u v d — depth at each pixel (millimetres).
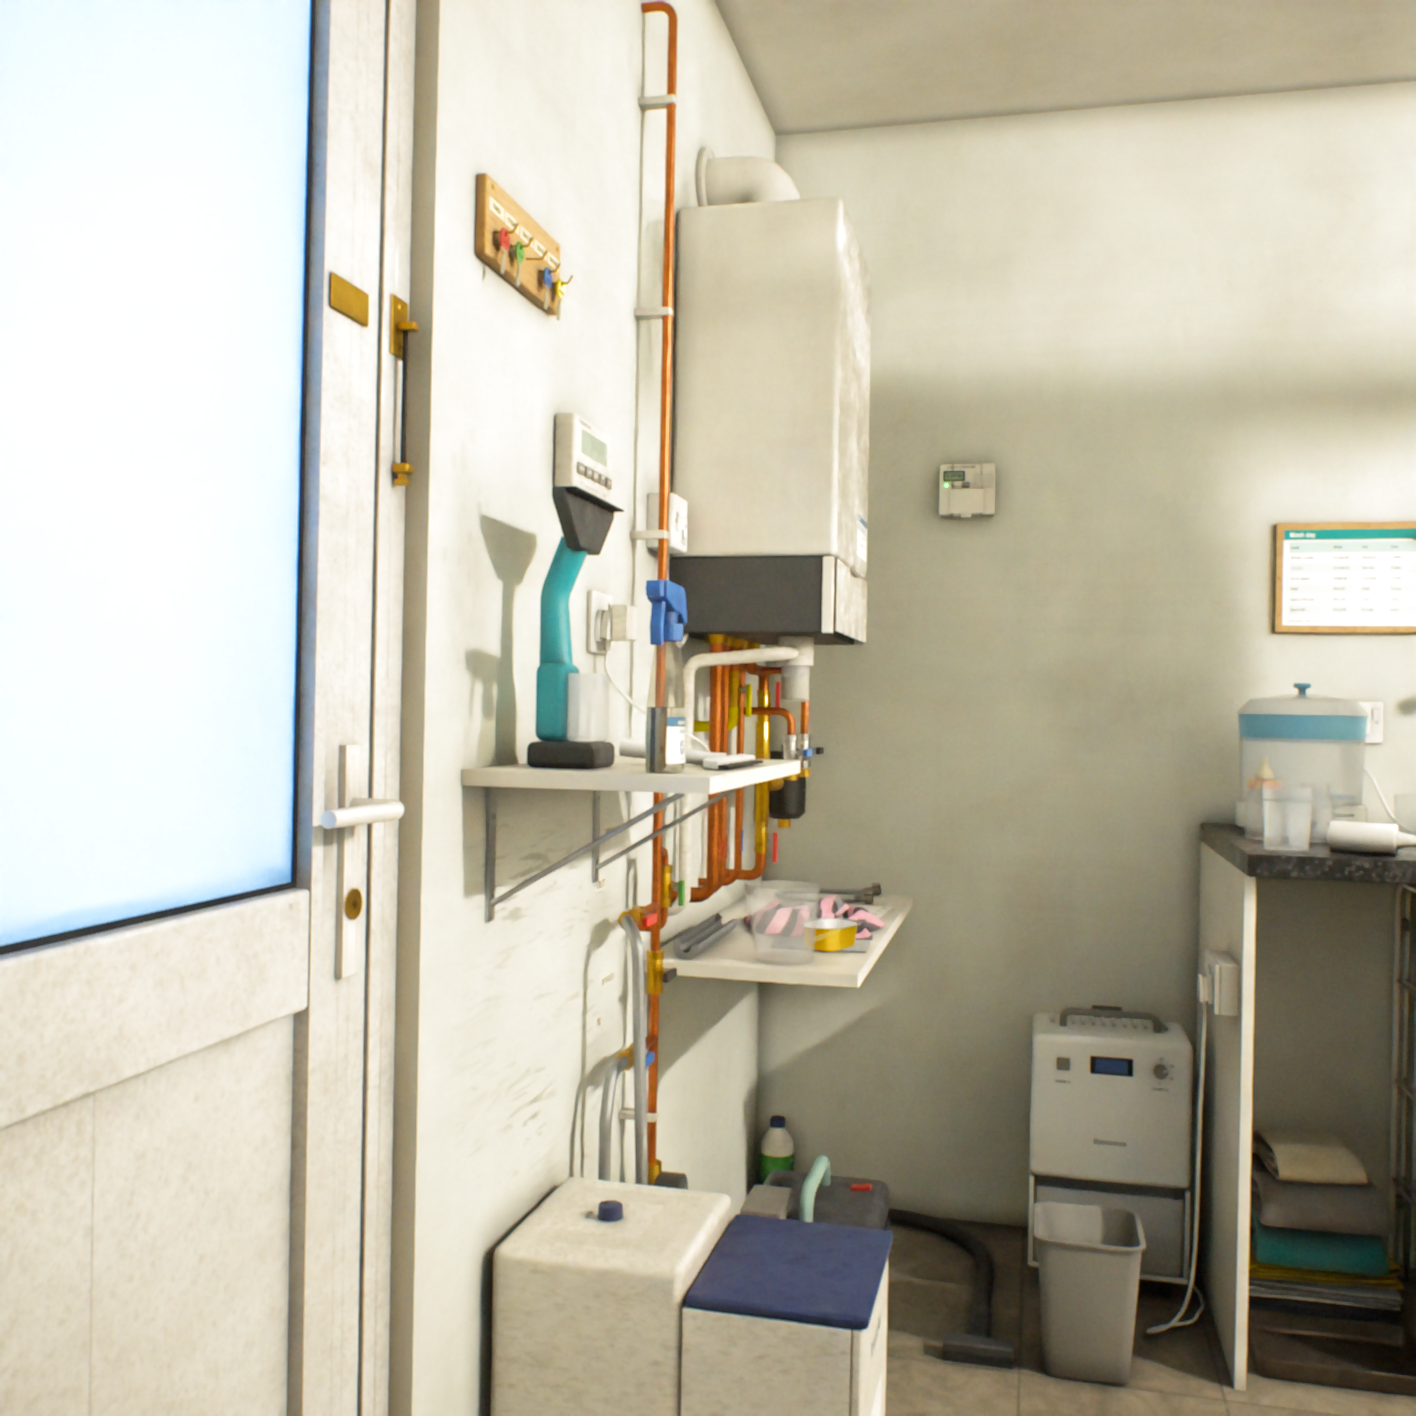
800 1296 1439
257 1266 1141
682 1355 1436
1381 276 2701
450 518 1387
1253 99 2764
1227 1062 2325
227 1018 1067
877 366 2951
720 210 2186
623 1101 2011
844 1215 2267
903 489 2935
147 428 986
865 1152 2942
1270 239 2754
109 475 946
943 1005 2903
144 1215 994
